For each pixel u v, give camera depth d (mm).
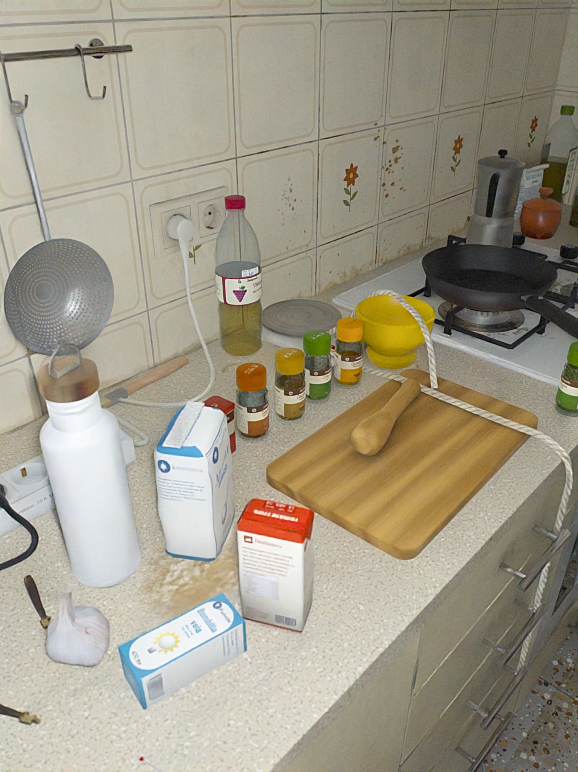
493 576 844
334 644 624
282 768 540
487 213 1312
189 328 1108
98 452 598
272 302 1242
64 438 589
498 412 934
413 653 710
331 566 709
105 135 869
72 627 582
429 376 1019
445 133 1474
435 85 1380
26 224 833
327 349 942
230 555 722
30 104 782
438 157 1488
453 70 1409
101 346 987
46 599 668
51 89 794
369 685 642
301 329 1134
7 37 736
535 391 1017
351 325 976
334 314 1186
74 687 583
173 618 649
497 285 1221
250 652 616
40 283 877
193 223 992
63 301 912
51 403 580
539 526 905
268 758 530
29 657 609
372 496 779
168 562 712
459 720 1010
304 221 1227
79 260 857
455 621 788
